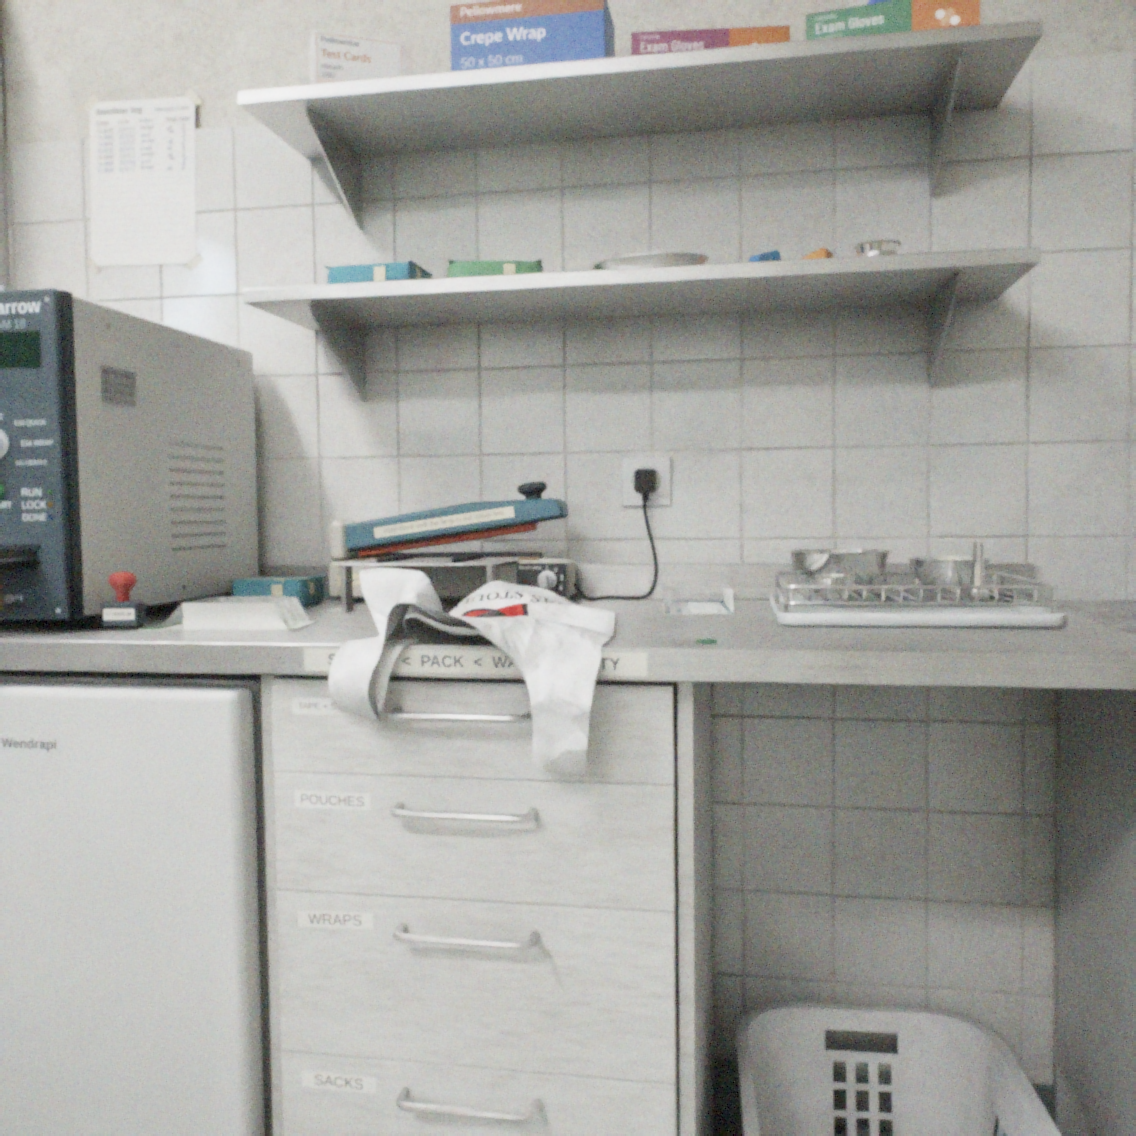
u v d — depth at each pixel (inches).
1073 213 62.68
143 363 57.73
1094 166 62.33
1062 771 63.07
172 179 72.71
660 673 43.80
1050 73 62.49
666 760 44.83
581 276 58.20
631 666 43.98
